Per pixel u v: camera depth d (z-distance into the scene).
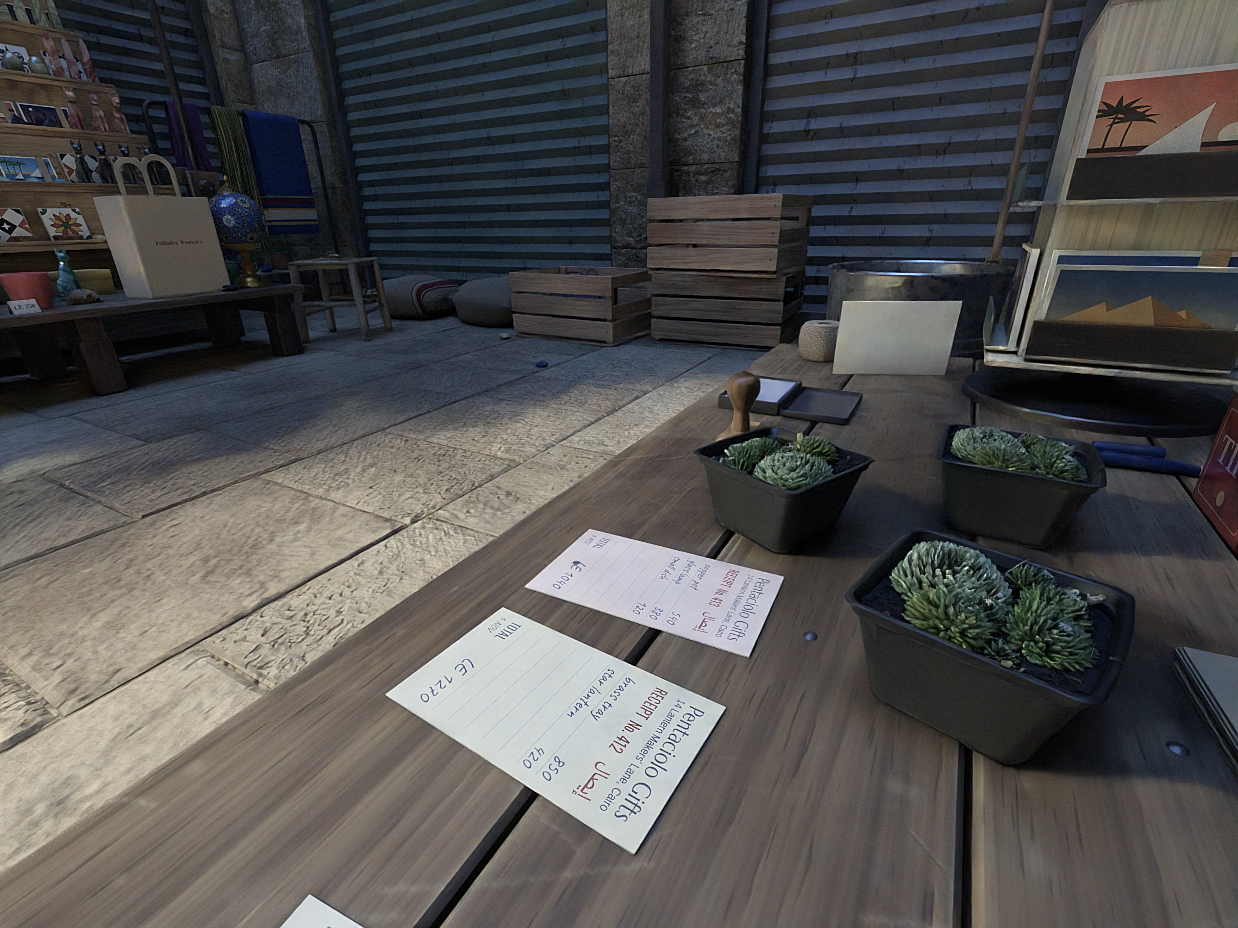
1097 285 0.542
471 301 2.665
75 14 2.914
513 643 0.310
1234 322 0.516
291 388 1.770
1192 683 0.269
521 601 0.346
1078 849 0.206
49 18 2.312
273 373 1.953
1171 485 0.472
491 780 0.236
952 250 2.201
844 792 0.228
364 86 3.277
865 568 0.371
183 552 0.891
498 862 0.205
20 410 1.626
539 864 0.205
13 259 1.932
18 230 1.987
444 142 3.143
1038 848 0.206
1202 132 0.500
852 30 2.110
